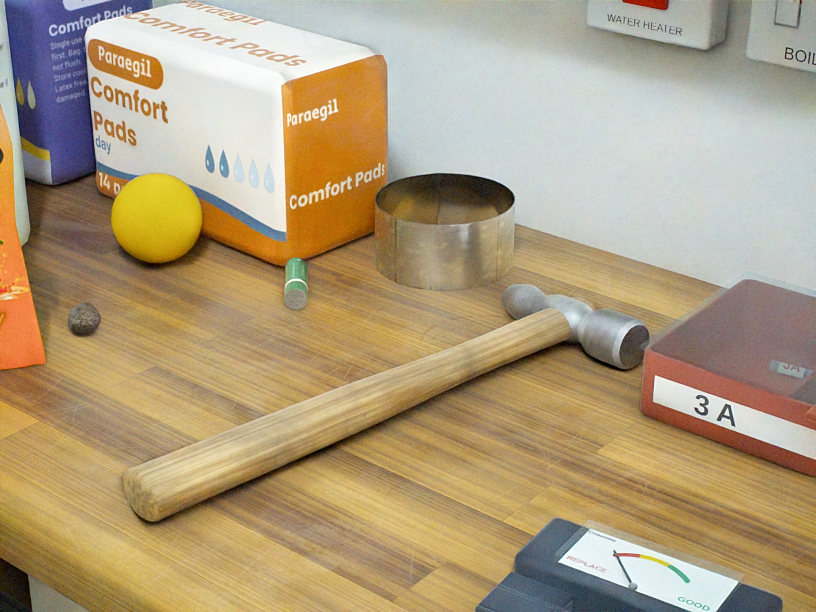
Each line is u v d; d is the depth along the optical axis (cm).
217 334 89.2
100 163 107.4
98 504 72.7
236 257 99.4
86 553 69.7
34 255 99.5
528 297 89.4
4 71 93.9
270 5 113.3
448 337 89.0
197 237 97.3
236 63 95.0
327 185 97.2
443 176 101.2
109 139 105.5
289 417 75.5
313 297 93.9
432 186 101.4
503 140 103.1
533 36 98.5
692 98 92.4
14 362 84.9
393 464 76.1
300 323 90.6
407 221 93.5
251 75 93.5
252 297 93.8
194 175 99.8
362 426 77.6
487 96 102.7
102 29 102.9
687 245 96.3
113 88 103.1
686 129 93.4
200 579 67.3
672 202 95.9
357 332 89.5
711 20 87.2
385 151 100.9
